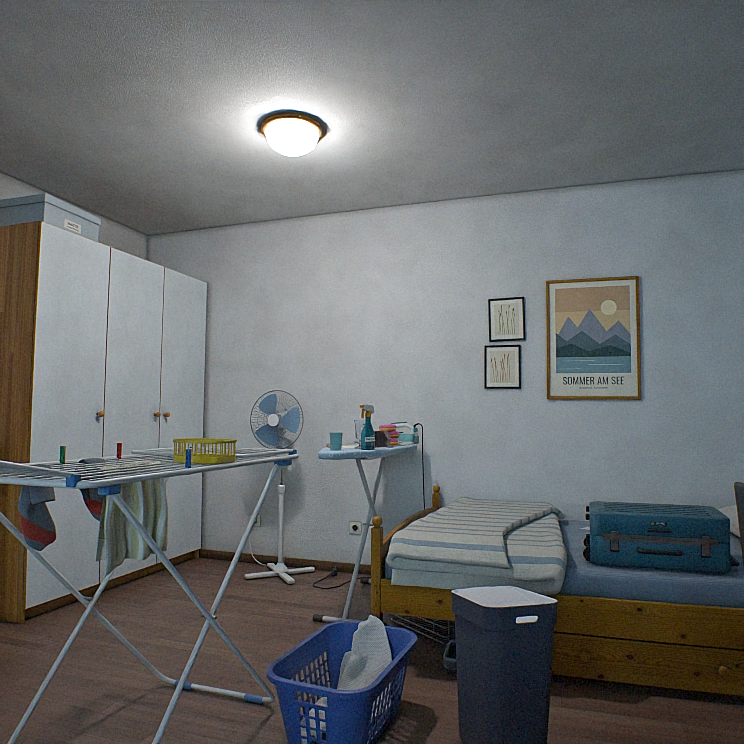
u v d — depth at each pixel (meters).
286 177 3.465
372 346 3.920
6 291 2.982
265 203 3.893
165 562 1.485
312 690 1.665
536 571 2.232
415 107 2.665
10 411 2.913
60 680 2.203
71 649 2.506
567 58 2.275
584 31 2.108
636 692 2.136
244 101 2.614
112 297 3.414
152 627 2.799
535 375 3.568
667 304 3.355
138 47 2.211
